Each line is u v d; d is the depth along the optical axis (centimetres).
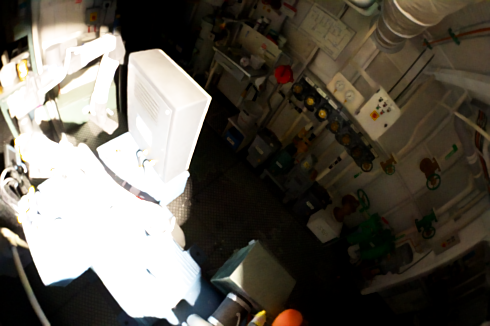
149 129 59.4
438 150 125.1
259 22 164.7
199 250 122.4
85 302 74.8
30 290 25.8
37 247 31.6
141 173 72.9
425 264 123.4
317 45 166.6
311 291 168.0
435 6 19.5
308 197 194.0
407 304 160.8
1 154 63.0
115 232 58.2
